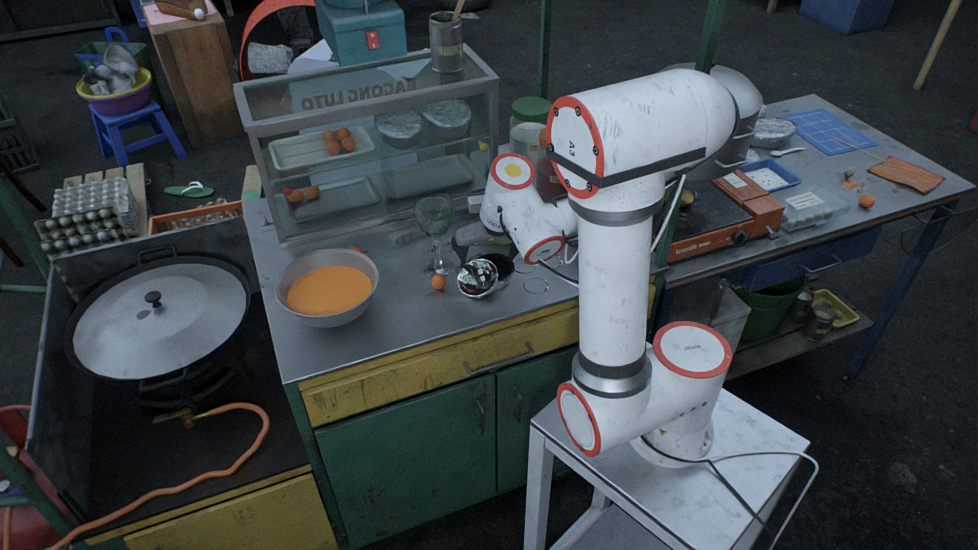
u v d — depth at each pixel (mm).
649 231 795
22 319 2574
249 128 1283
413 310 1333
